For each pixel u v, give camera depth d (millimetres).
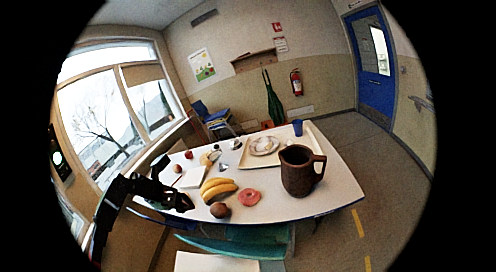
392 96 643
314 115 2093
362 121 1452
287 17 1173
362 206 578
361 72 1179
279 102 1987
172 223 674
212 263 299
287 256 578
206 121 1921
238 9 1186
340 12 704
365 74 1096
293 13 1097
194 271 260
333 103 1877
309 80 1755
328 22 1009
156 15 833
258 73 1843
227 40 1559
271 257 176
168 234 996
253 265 268
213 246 257
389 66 478
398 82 425
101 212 67
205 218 419
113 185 109
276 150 656
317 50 1414
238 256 198
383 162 711
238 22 1347
